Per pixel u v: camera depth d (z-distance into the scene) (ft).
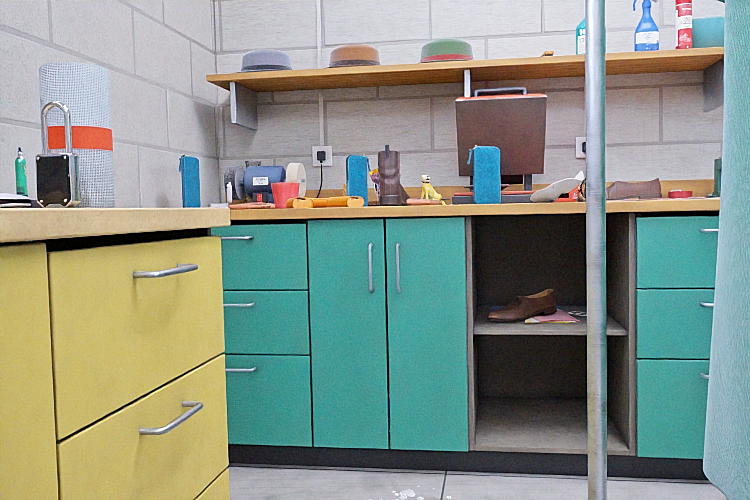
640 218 7.101
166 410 3.562
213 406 4.158
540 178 9.287
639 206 7.049
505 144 8.485
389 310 7.552
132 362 3.233
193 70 9.139
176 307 3.689
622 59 8.105
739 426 3.238
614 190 8.514
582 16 9.086
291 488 7.392
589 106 2.974
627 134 9.086
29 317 2.519
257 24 9.753
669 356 7.135
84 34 6.693
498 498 7.025
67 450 2.733
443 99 9.420
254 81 8.973
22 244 2.497
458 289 7.425
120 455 3.119
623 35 9.024
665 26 8.944
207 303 4.090
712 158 8.944
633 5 8.196
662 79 8.981
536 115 8.202
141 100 7.767
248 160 9.887
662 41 8.955
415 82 9.293
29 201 3.118
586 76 2.985
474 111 8.260
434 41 8.631
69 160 2.890
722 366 3.438
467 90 8.517
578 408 8.851
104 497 2.987
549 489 7.220
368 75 8.737
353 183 8.362
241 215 7.694
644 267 7.122
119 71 7.321
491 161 7.563
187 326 3.819
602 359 3.018
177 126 8.643
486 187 7.558
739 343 3.245
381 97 9.549
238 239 7.641
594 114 2.963
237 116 9.038
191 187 8.018
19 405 2.460
